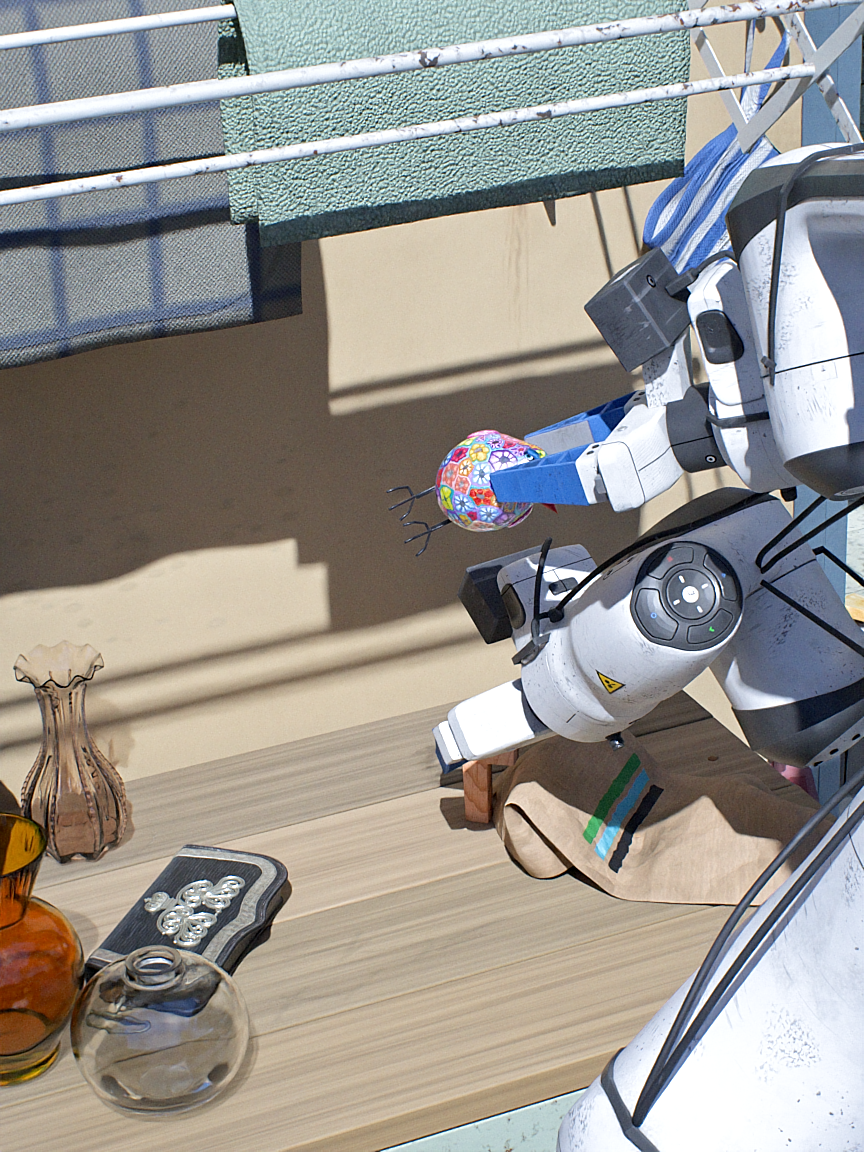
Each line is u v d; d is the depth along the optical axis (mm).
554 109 1513
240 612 2042
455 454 1605
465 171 1566
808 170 1352
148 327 1697
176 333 1705
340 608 2078
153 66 1628
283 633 2065
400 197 1553
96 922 1864
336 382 2001
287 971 1800
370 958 1810
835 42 1547
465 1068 1691
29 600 1965
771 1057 1091
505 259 2021
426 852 1932
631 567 1642
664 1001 1750
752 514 1705
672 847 1890
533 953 1808
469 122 1495
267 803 2006
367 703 2122
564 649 1715
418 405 2038
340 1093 1673
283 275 1719
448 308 2016
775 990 1093
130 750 2048
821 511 2228
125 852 1949
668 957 1796
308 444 2011
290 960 1812
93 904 1886
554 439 1624
